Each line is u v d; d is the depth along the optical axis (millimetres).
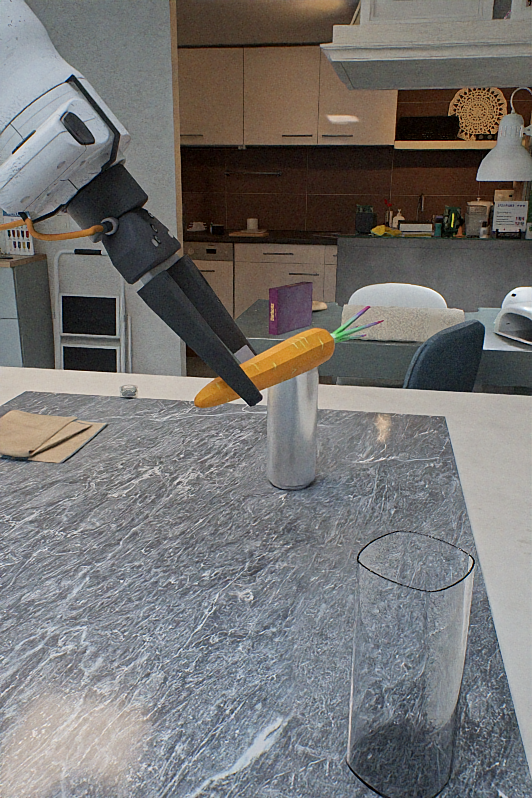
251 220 5155
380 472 860
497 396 1173
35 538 697
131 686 498
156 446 935
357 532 714
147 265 484
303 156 5071
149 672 512
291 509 762
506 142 2275
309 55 4551
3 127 466
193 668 516
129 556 666
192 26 4089
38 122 462
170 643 543
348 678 508
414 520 741
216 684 501
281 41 4510
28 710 476
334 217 5159
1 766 433
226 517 743
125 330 3662
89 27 3251
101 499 781
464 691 497
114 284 3597
